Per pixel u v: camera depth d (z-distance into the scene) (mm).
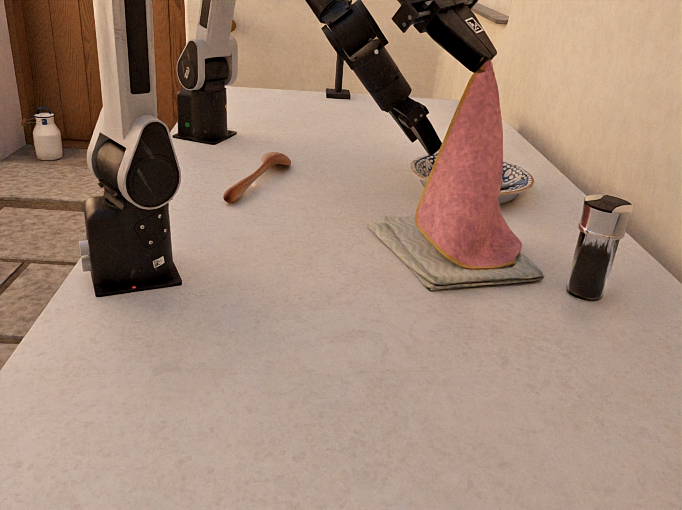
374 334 636
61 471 451
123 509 425
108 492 437
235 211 892
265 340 614
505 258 780
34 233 2411
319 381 563
